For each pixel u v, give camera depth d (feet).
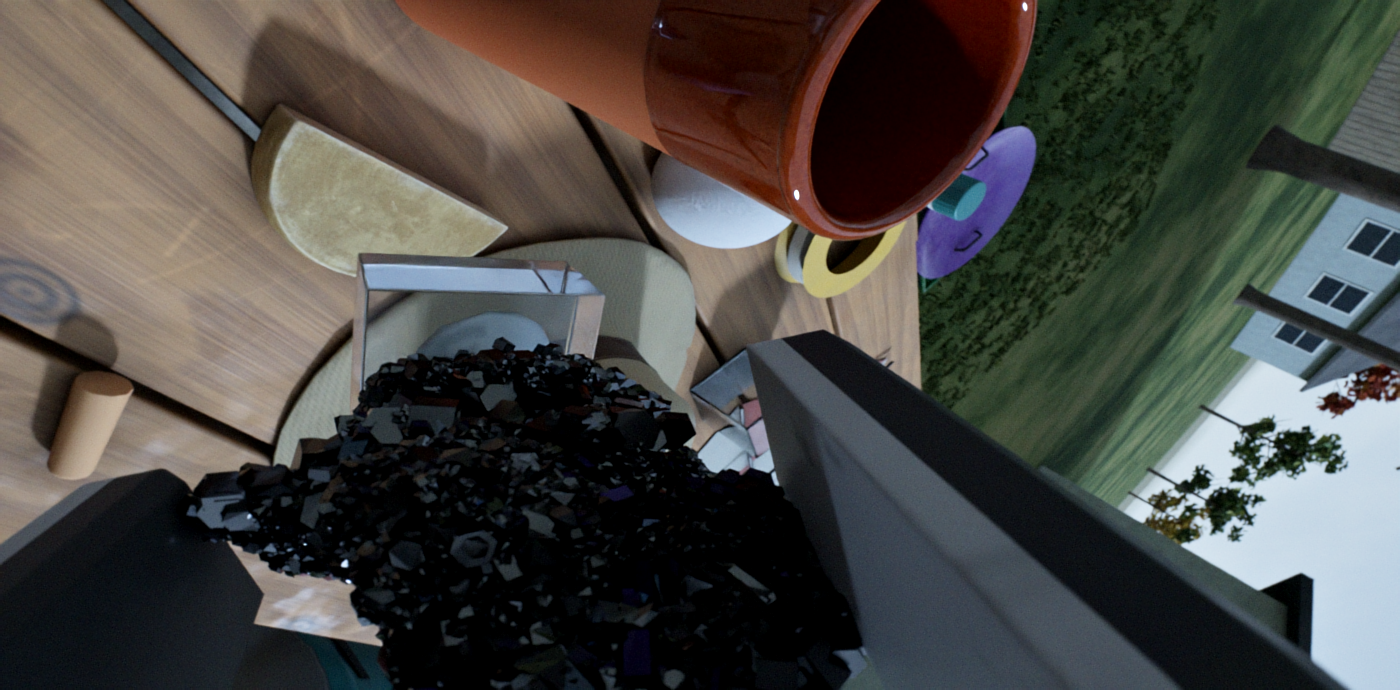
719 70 0.650
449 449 0.215
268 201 1.113
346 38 1.113
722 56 0.644
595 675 0.168
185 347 1.244
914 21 0.841
